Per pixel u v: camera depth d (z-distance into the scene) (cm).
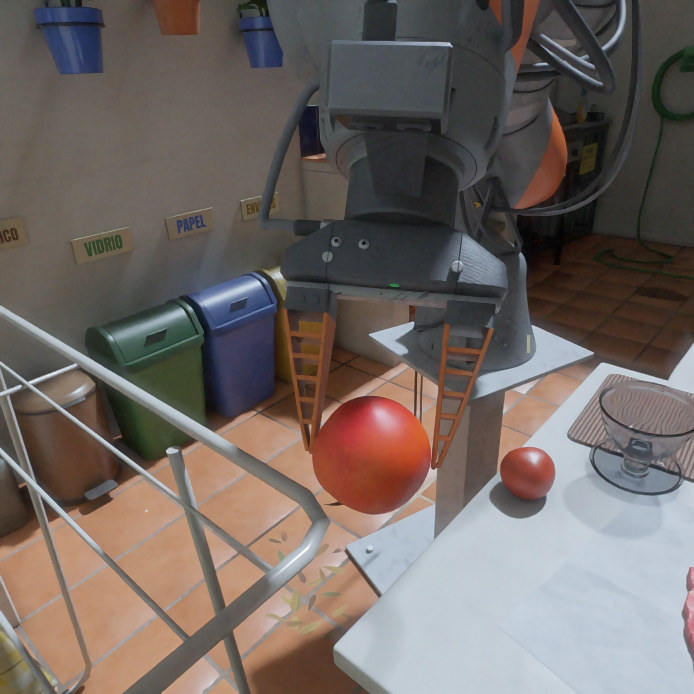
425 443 25.9
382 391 229.6
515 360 107.4
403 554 150.9
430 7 25.7
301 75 34.4
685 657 49.2
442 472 132.8
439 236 27.3
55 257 173.7
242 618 34.6
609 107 390.0
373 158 24.8
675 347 255.6
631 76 66.2
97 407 172.0
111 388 186.0
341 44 18.7
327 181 233.8
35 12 142.7
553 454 75.3
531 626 52.4
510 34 26.3
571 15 28.1
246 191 222.1
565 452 75.6
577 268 356.5
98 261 184.4
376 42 18.6
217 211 214.3
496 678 48.2
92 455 172.3
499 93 27.5
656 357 247.7
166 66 183.9
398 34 25.8
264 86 215.1
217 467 189.0
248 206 224.1
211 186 209.3
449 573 58.3
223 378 206.5
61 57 147.4
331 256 27.7
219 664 126.1
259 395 223.2
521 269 104.8
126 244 189.5
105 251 184.6
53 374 64.3
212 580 58.3
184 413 196.3
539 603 54.6
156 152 189.3
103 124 173.8
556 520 64.5
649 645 50.4
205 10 188.9
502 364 106.6
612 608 53.9
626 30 367.3
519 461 66.2
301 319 30.3
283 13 31.2
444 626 52.8
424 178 27.1
